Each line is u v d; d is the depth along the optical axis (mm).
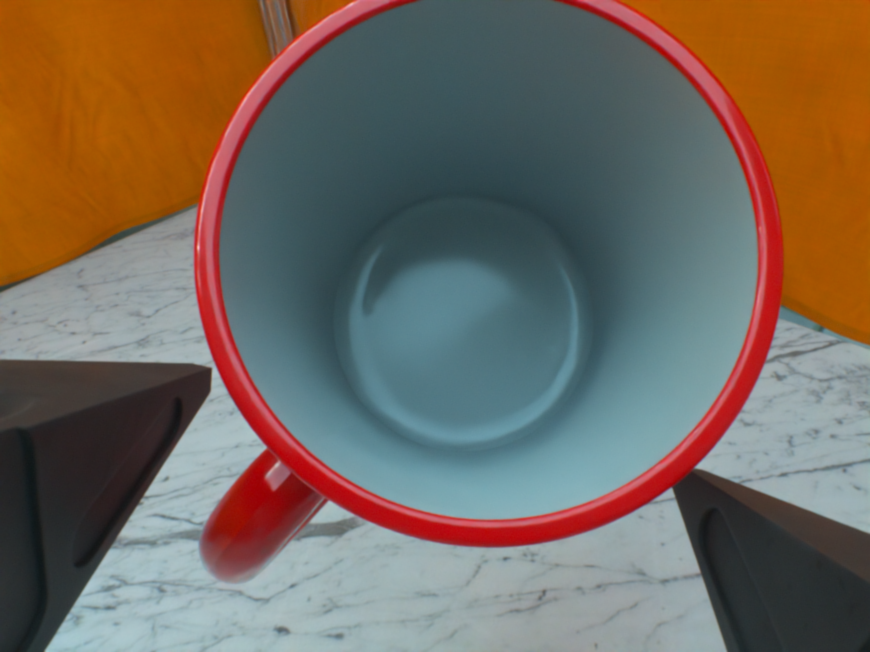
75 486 65
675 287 108
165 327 480
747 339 78
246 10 634
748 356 77
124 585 298
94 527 73
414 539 303
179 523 325
